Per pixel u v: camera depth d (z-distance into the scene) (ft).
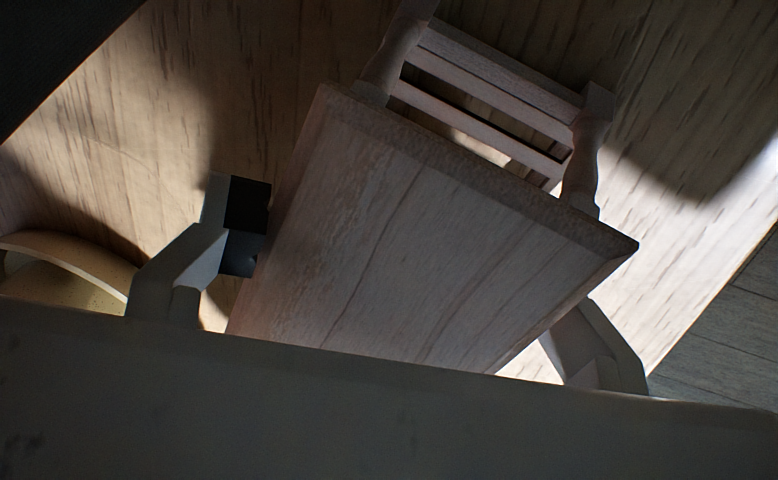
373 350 0.610
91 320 0.393
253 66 0.690
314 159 0.462
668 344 0.800
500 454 0.427
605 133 0.570
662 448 0.469
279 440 0.387
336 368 0.426
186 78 0.730
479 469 0.416
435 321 0.551
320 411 0.405
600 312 0.565
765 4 0.489
